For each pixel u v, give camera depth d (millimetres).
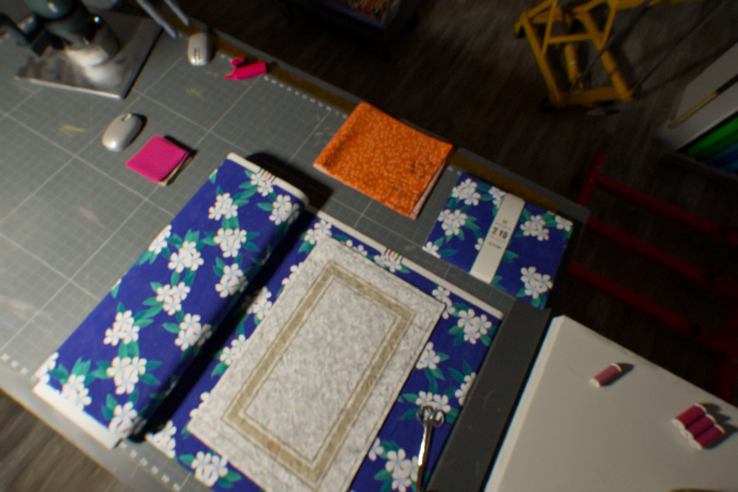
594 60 1593
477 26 2258
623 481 561
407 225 746
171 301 630
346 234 736
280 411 612
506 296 695
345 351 649
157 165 770
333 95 869
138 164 767
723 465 572
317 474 579
